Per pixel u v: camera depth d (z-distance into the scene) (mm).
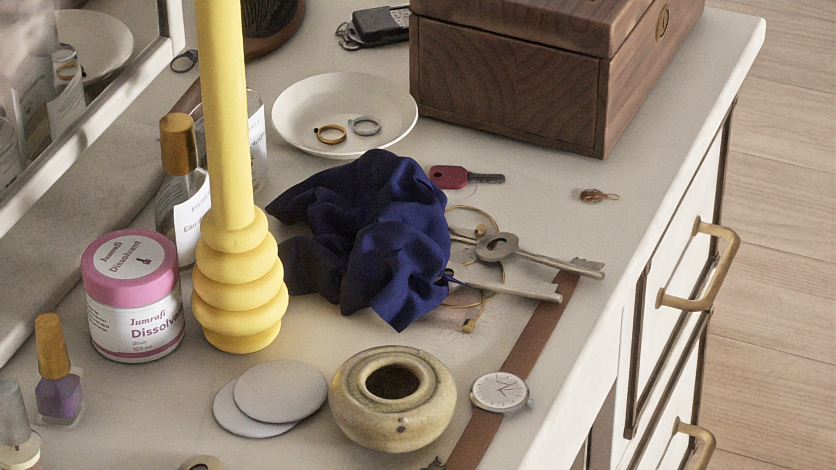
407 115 1389
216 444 1151
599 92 1335
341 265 1235
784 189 2609
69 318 1242
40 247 1274
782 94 2789
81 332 1231
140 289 1171
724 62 1474
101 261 1187
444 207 1307
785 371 2323
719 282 1470
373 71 1467
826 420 2256
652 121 1413
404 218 1249
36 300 1231
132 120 1389
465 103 1390
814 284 2451
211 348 1218
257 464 1137
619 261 1285
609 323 1251
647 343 1463
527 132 1382
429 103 1405
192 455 1143
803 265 2482
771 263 2485
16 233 1285
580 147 1369
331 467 1135
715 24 1517
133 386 1191
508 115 1380
